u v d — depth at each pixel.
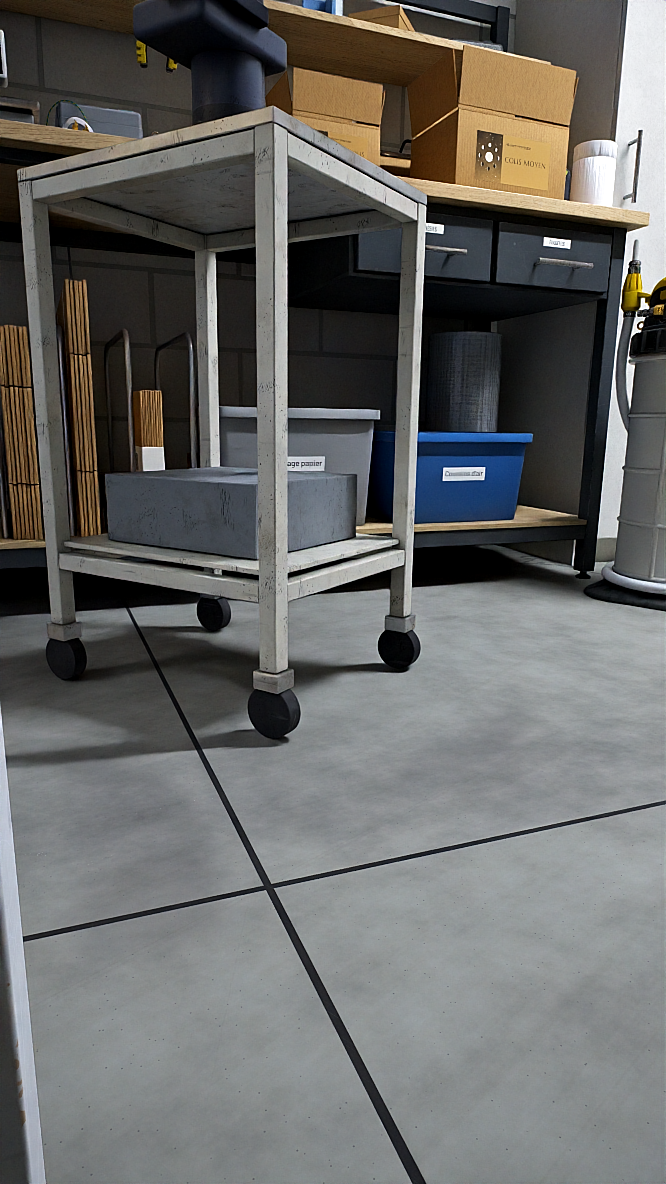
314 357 2.306
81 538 1.176
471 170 1.701
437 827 0.779
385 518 1.910
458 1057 0.497
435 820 0.792
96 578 1.957
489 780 0.883
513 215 1.737
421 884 0.682
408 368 1.155
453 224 1.671
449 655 1.355
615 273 1.864
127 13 1.814
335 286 1.763
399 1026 0.521
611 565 1.917
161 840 0.747
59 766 0.901
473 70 1.646
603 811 0.816
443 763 0.925
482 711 1.094
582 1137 0.442
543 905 0.655
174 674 1.232
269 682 0.959
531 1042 0.510
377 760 0.930
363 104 1.599
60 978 0.561
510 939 0.611
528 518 2.015
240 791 0.848
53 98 1.914
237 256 2.093
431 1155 0.430
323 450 1.730
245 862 0.712
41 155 1.376
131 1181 0.413
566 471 2.226
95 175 0.960
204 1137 0.439
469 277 1.712
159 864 0.707
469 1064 0.491
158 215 1.193
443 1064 0.491
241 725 1.031
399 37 1.907
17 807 0.805
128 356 1.561
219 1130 0.443
